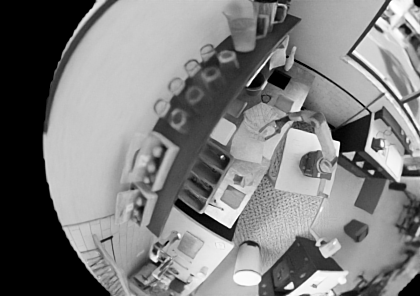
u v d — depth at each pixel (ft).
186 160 1.406
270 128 3.246
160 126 1.476
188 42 1.197
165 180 1.361
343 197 5.674
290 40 2.934
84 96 0.324
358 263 4.548
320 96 4.574
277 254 5.171
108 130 0.759
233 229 3.587
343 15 1.342
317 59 3.071
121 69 0.622
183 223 2.814
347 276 4.314
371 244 4.842
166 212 1.288
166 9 0.579
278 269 4.256
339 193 5.721
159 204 1.303
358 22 1.253
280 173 3.306
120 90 0.736
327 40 2.268
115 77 0.602
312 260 3.171
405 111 2.126
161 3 0.469
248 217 5.581
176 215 2.848
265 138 2.830
